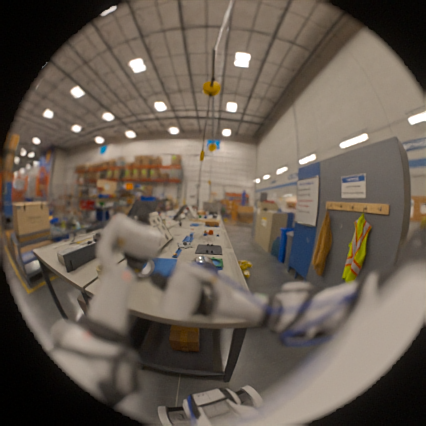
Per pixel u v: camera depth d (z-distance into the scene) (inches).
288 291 9.46
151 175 511.94
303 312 7.32
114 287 5.78
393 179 21.37
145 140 547.30
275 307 8.80
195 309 10.02
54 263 12.27
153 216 44.40
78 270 15.35
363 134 97.27
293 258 85.77
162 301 8.01
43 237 27.68
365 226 32.37
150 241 9.34
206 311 12.59
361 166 36.07
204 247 44.09
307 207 75.74
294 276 80.52
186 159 572.42
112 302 5.12
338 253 47.25
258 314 8.39
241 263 97.02
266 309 8.01
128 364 2.47
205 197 591.45
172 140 560.81
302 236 79.09
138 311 13.07
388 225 23.65
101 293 5.04
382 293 2.87
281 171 345.37
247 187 604.19
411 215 43.92
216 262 33.53
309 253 69.39
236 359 15.83
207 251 39.62
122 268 6.89
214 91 52.05
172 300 7.93
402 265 2.24
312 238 68.78
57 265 12.46
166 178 520.99
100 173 482.51
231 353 15.54
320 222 63.36
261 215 162.95
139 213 9.99
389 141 19.96
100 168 479.49
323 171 61.47
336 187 52.18
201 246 44.79
